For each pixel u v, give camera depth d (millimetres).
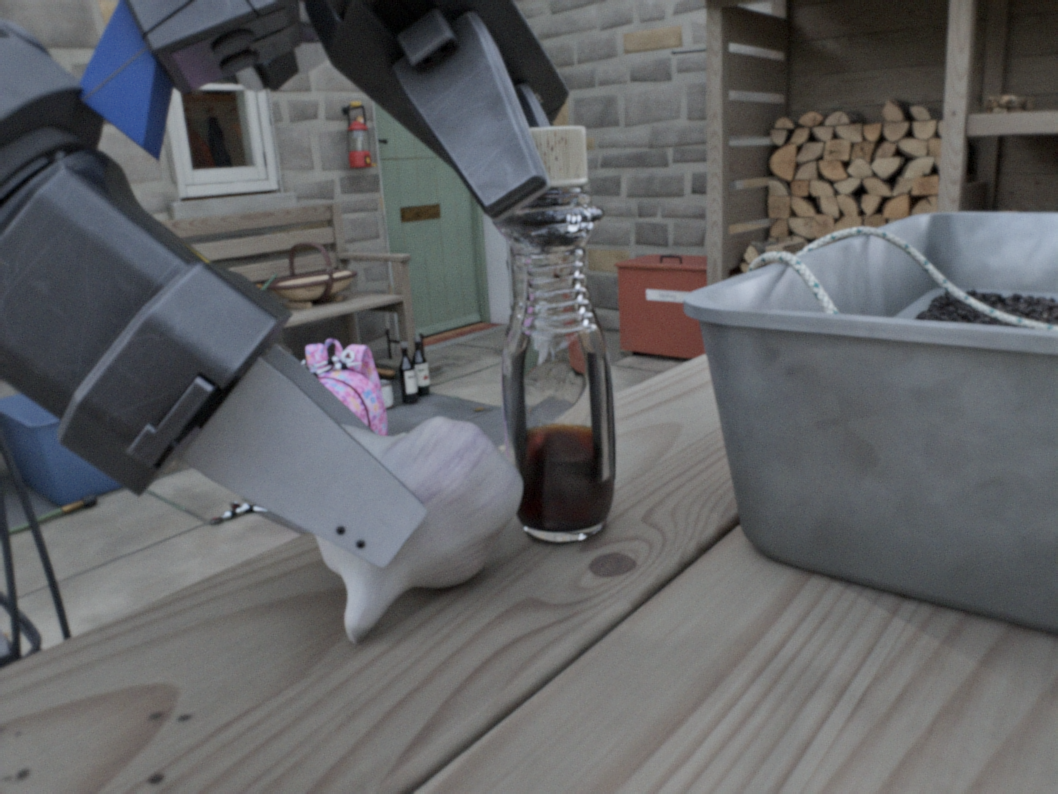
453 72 230
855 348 199
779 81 3484
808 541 232
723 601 228
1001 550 196
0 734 186
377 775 169
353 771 170
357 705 192
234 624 231
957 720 173
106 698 199
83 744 182
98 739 183
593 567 252
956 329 178
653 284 3815
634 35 4055
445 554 226
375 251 4052
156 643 223
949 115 2589
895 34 3216
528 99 274
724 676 195
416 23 227
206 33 199
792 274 292
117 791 167
